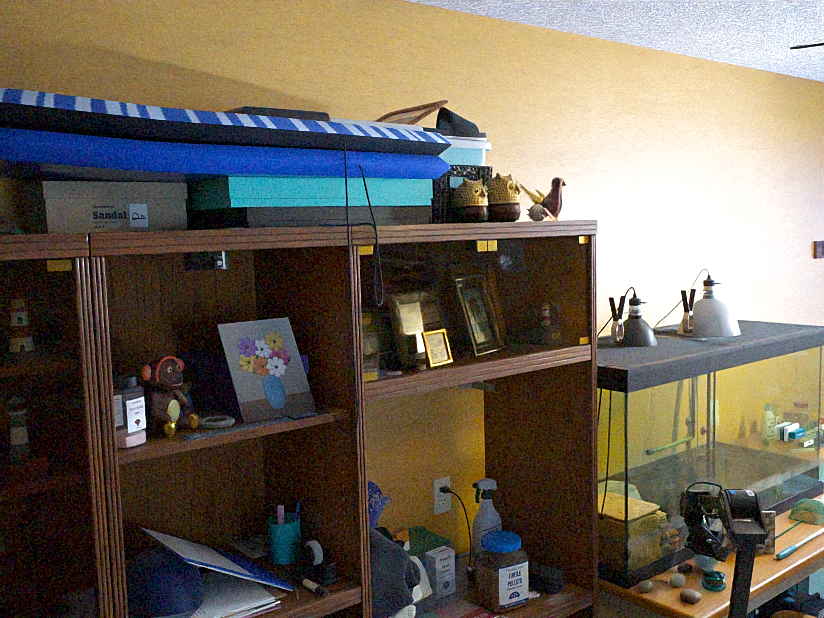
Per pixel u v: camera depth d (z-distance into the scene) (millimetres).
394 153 1840
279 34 2169
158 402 1619
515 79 2736
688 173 3411
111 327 1879
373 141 1769
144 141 1468
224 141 1555
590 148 3002
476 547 2589
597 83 3004
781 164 3897
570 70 2906
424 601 2304
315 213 1774
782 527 2781
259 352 1800
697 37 3027
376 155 1789
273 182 1697
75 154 1402
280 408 1770
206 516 2059
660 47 3183
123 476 1918
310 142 1670
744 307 3764
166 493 1988
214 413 1817
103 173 1531
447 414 2636
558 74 2868
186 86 2017
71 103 1391
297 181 1730
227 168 1552
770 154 3826
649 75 3200
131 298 1904
